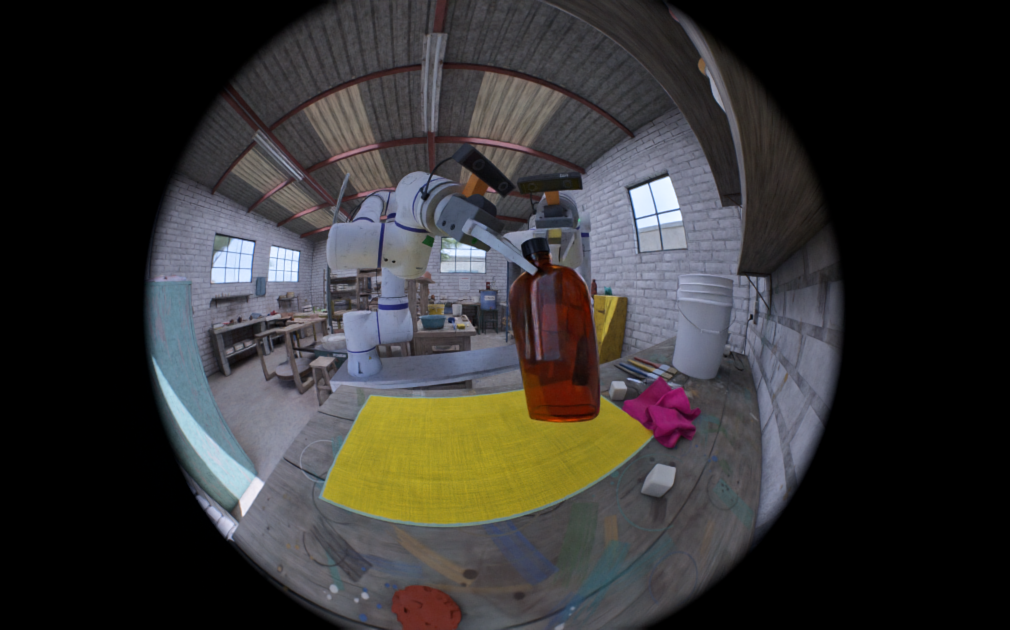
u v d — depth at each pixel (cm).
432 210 23.4
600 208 192.4
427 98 67.2
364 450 18.5
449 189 22.5
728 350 27.9
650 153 82.6
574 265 47.8
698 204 56.3
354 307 413.2
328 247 21.6
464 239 21.3
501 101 94.8
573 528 7.6
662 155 69.3
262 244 112.6
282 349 176.9
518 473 19.4
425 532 7.3
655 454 14.4
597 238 209.8
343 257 24.7
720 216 36.7
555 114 105.6
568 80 49.0
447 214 21.9
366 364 65.0
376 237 27.6
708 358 26.2
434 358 95.2
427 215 23.4
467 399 41.6
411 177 25.7
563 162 188.8
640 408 28.0
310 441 13.2
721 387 17.2
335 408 26.3
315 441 14.1
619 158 128.9
